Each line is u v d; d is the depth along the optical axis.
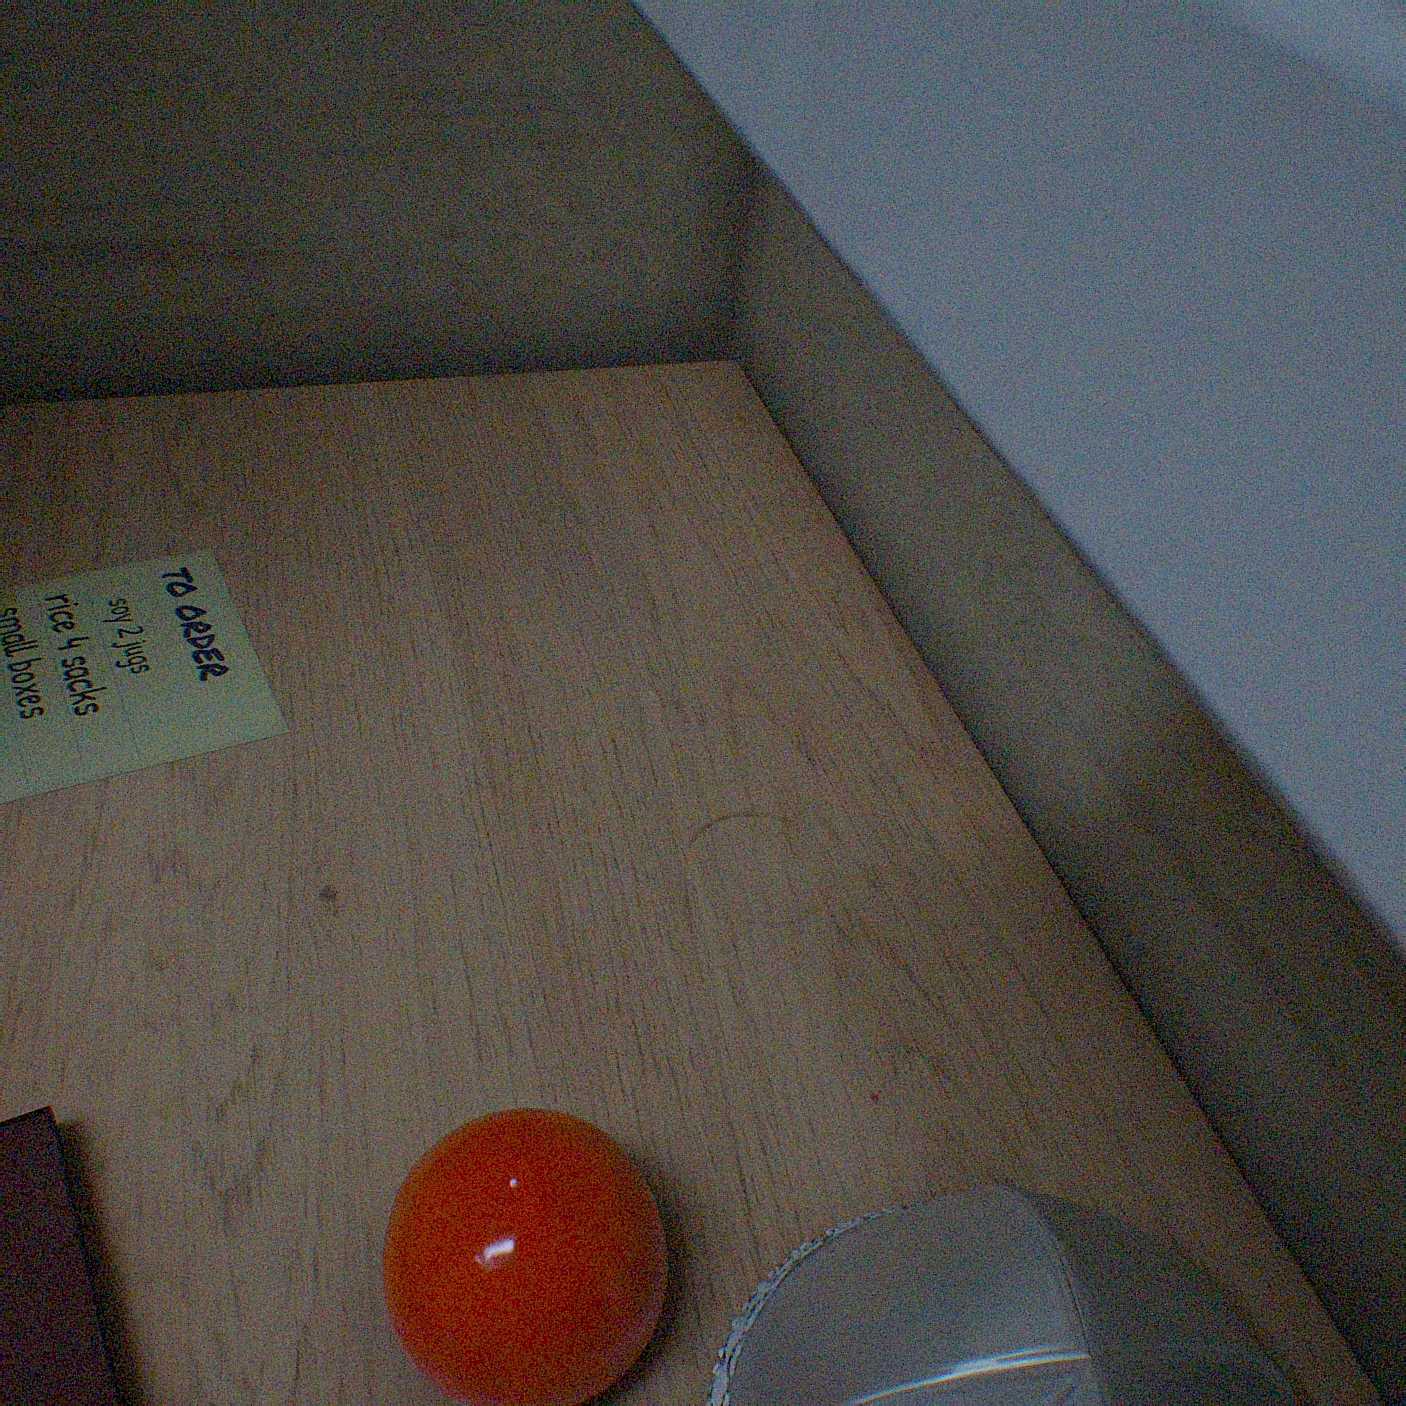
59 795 0.561
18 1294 0.397
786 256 0.782
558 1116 0.403
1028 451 0.052
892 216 0.060
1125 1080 0.497
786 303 0.790
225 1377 0.400
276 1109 0.464
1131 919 0.527
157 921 0.518
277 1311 0.415
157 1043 0.480
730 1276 0.433
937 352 0.058
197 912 0.522
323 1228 0.435
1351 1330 0.436
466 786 0.581
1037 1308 0.357
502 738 0.604
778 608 0.686
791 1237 0.444
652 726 0.616
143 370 0.801
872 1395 0.359
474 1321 0.364
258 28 0.703
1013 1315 0.357
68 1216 0.415
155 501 0.714
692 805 0.582
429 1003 0.500
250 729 0.596
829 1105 0.481
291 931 0.519
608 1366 0.378
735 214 0.832
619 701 0.627
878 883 0.558
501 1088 0.476
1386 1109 0.410
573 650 0.651
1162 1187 0.467
